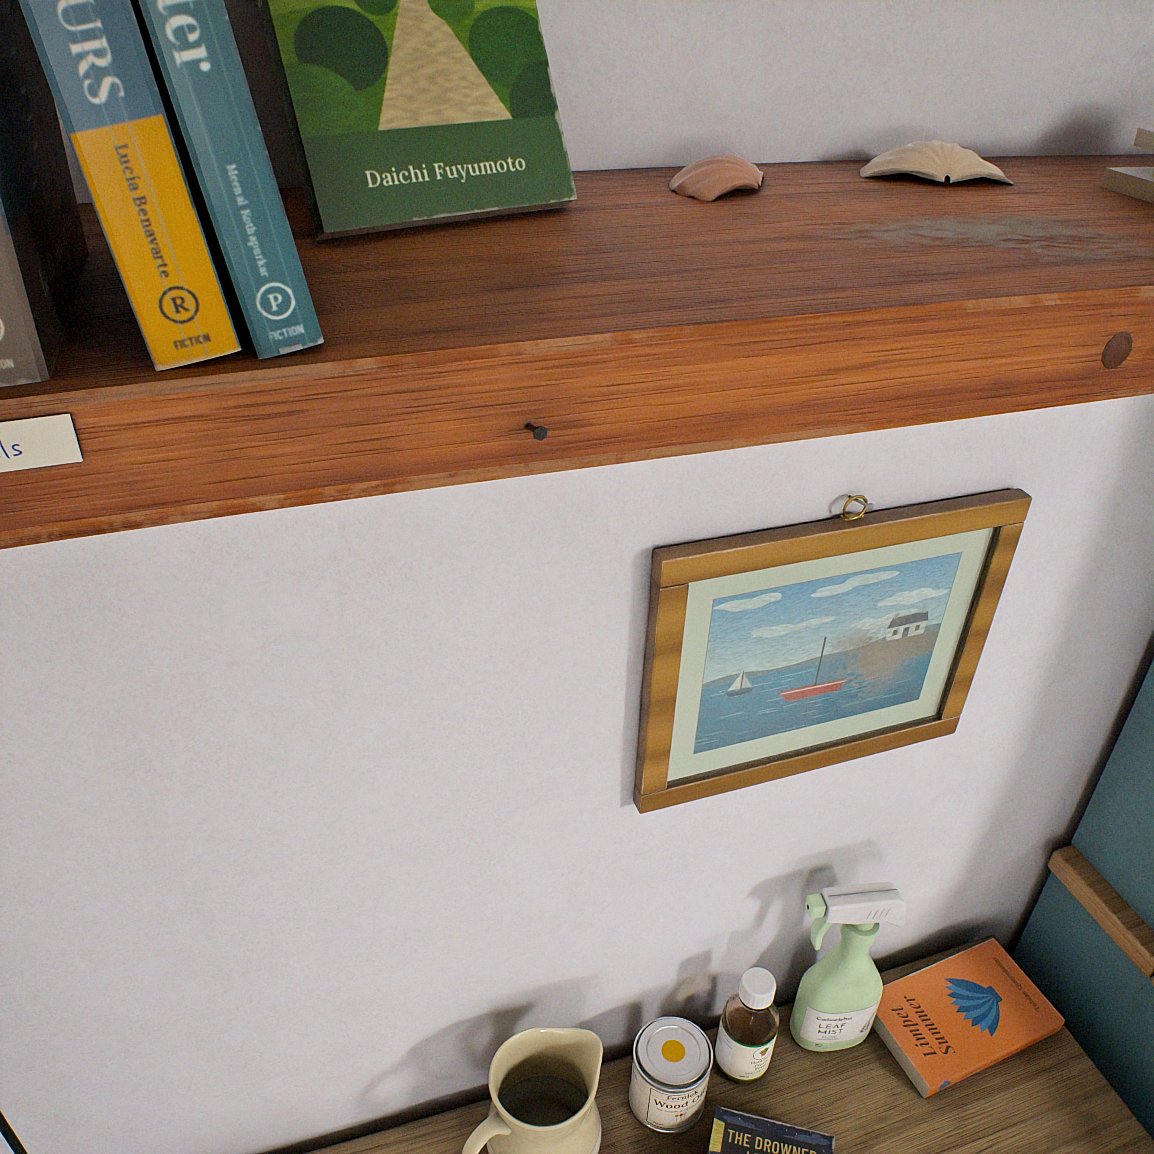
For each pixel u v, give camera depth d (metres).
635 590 0.661
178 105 0.233
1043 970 1.093
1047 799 1.001
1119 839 0.967
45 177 0.295
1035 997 0.999
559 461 0.312
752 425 0.329
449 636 0.631
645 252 0.371
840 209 0.440
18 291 0.246
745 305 0.321
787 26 0.490
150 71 0.228
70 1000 0.698
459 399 0.289
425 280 0.337
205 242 0.253
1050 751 0.951
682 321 0.307
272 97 0.433
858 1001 0.924
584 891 0.823
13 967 0.663
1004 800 0.972
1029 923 1.105
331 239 0.380
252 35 0.417
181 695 0.589
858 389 0.335
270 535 0.551
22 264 0.247
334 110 0.364
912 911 1.033
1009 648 0.836
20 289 0.246
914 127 0.543
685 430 0.321
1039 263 0.376
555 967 0.871
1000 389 0.356
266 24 0.354
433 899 0.766
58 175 0.319
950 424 0.674
